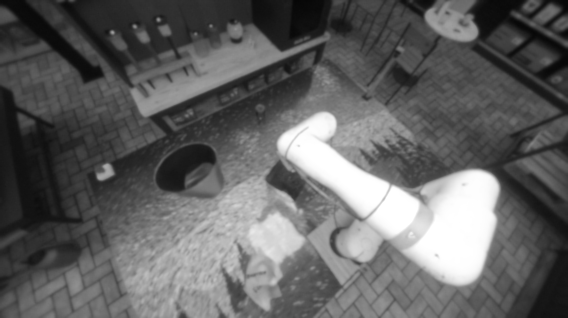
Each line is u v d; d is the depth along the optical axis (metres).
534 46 2.516
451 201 0.396
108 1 0.890
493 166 1.936
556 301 1.383
